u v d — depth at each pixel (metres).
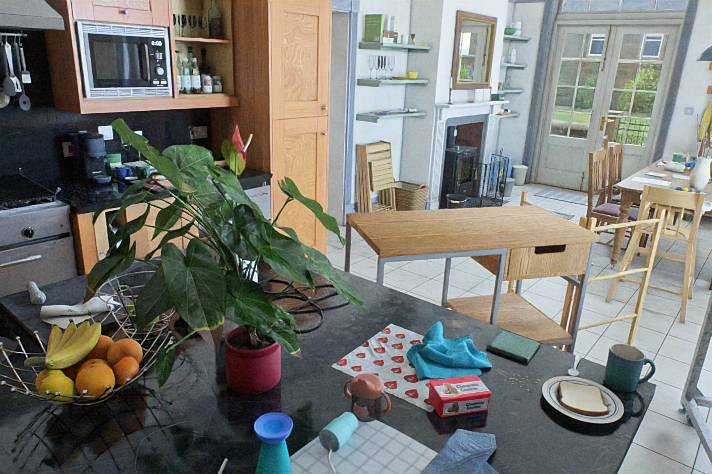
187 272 0.982
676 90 6.340
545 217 2.554
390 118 5.704
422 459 1.067
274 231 1.123
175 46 3.569
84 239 2.720
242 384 1.237
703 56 4.152
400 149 5.996
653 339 3.449
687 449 2.454
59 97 2.998
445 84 5.666
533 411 1.232
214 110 3.856
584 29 7.021
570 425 1.189
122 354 1.227
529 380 1.352
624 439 1.151
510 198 6.947
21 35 2.780
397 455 1.075
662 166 5.371
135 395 1.228
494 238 2.212
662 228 3.871
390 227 2.297
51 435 1.090
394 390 1.286
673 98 6.380
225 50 3.592
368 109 5.372
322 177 4.039
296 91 3.629
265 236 1.095
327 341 1.497
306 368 1.363
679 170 5.082
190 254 1.005
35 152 3.045
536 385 1.333
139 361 1.265
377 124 5.549
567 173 7.593
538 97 7.420
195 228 3.237
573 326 2.471
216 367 1.350
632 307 3.902
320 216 1.184
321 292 1.807
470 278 4.303
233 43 3.542
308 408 1.208
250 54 3.471
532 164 7.837
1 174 2.937
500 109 7.576
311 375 1.334
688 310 3.892
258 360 1.220
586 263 2.354
